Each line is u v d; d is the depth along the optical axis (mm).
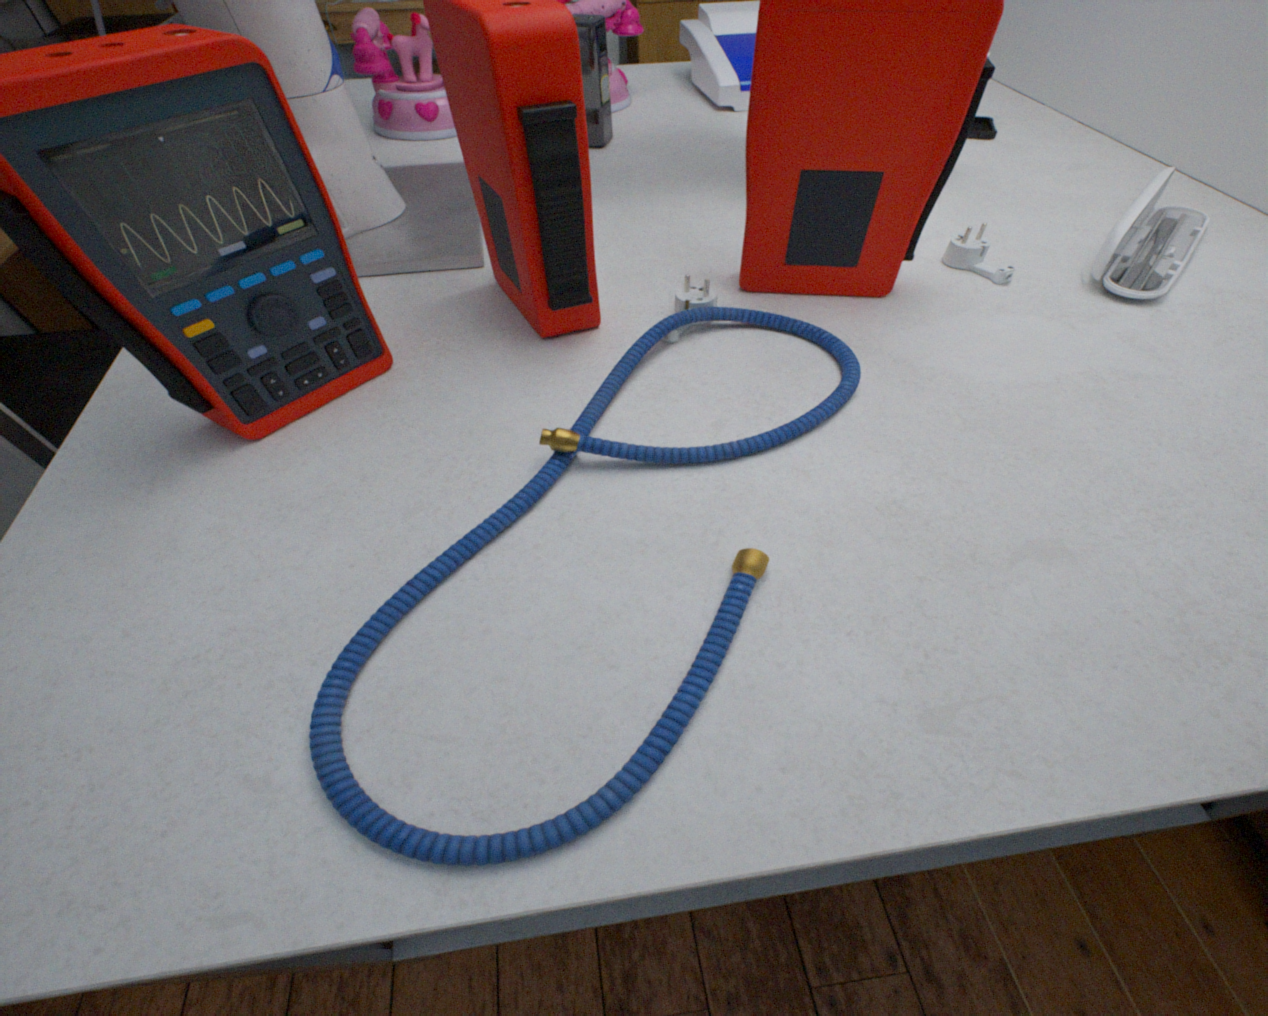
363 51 847
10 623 388
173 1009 950
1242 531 425
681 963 980
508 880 291
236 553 423
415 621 386
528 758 329
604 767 325
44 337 1331
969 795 314
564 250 507
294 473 474
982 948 988
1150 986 954
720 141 938
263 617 389
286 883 292
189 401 454
